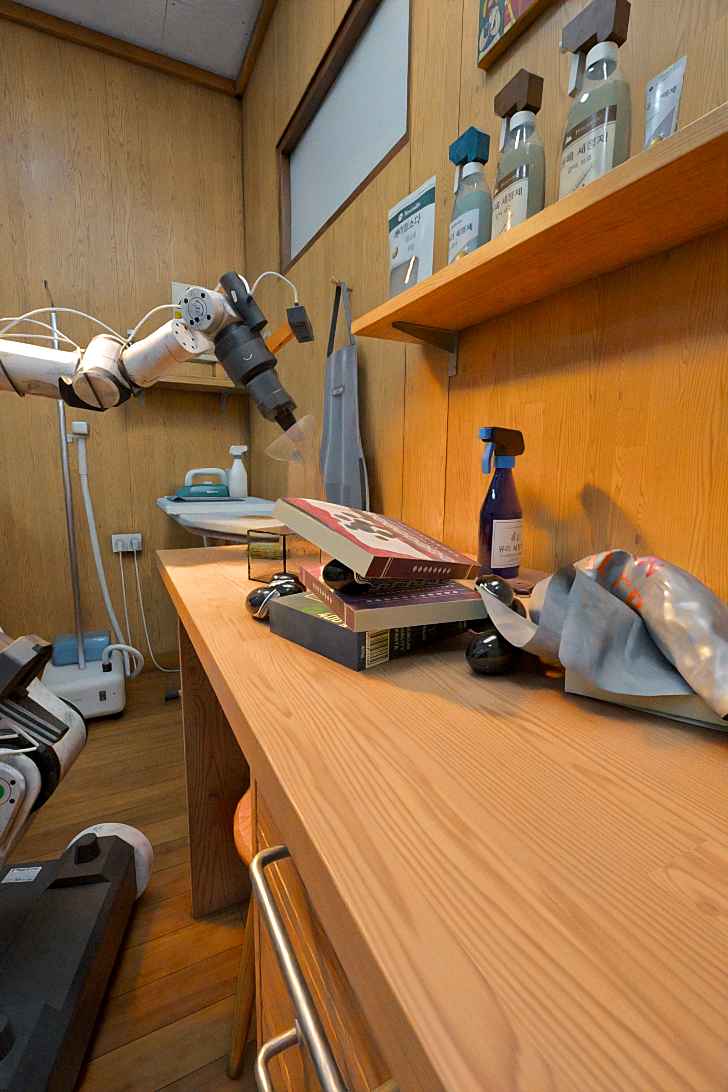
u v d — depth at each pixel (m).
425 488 1.137
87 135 2.041
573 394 0.762
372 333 1.021
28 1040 0.695
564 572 0.387
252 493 2.533
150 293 2.226
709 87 0.571
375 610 0.406
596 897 0.196
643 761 0.289
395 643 0.439
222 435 2.457
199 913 1.118
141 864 1.118
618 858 0.216
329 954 0.319
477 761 0.287
